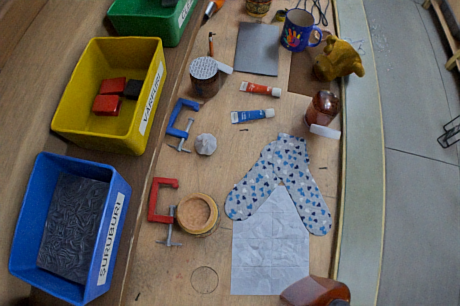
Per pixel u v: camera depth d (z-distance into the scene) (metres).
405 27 1.980
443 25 1.807
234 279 0.506
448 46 1.941
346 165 0.564
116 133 0.283
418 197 1.453
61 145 0.273
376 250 0.499
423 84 1.754
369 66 0.659
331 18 0.749
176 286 0.502
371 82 0.640
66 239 0.224
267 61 0.671
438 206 1.428
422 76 1.782
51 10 0.200
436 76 1.792
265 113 0.609
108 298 0.230
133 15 0.273
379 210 0.528
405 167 1.521
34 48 0.195
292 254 0.521
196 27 0.343
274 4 0.765
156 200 0.552
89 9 0.260
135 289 0.498
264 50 0.684
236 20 0.736
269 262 0.517
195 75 0.555
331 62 0.596
